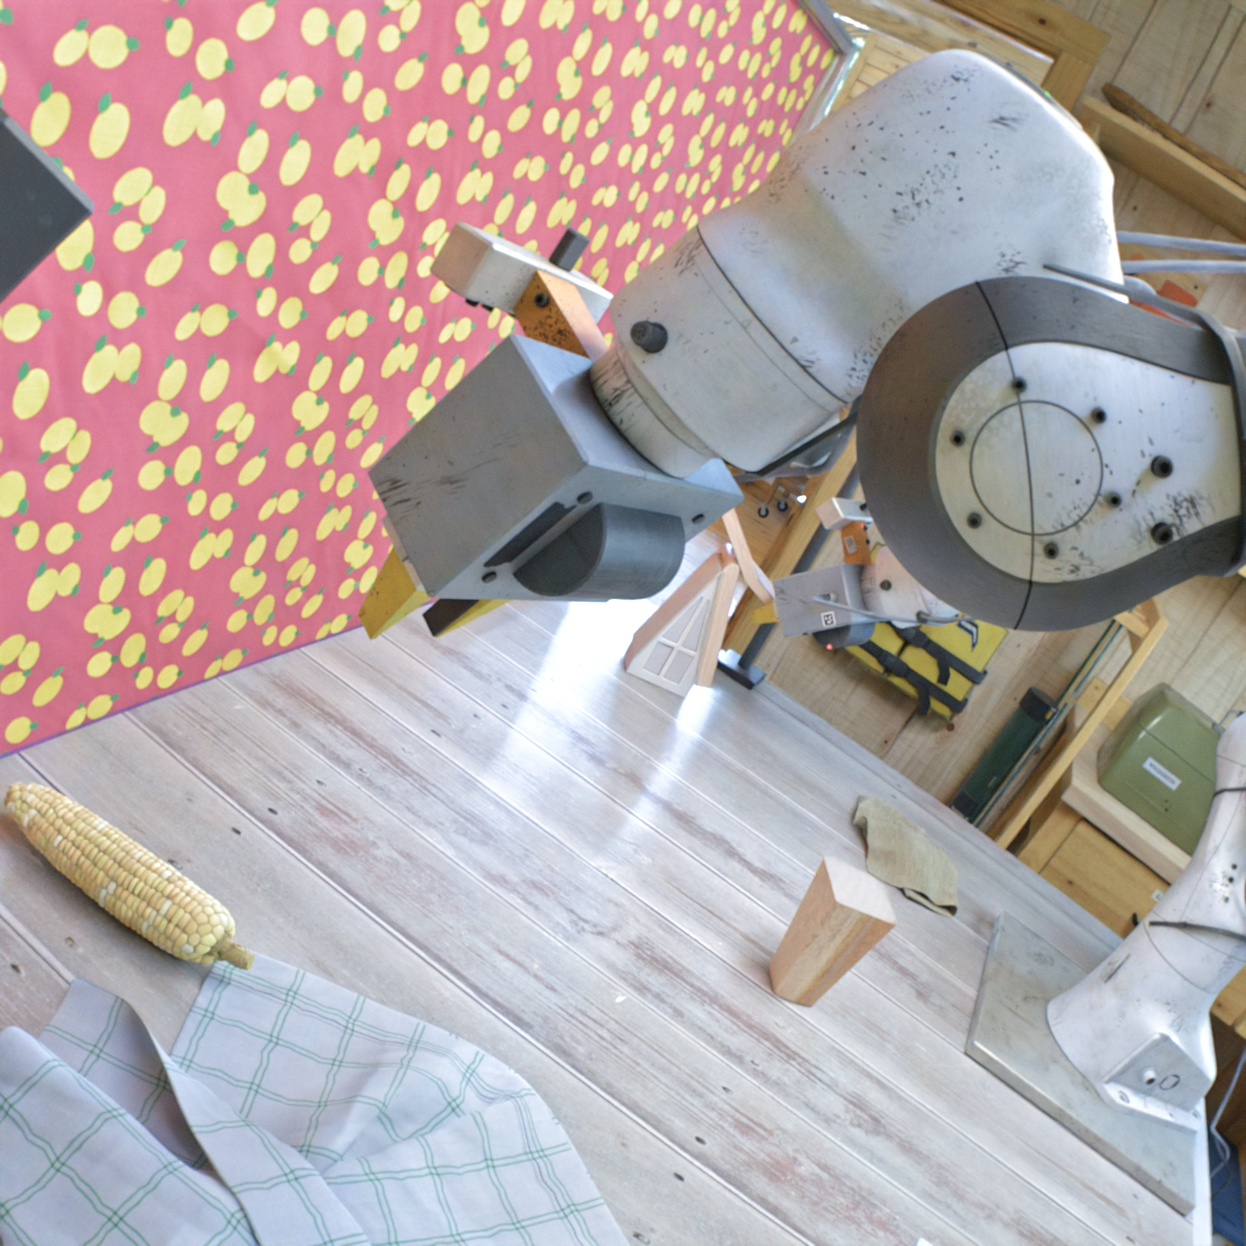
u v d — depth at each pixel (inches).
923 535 11.18
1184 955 36.06
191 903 25.66
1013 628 11.66
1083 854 65.64
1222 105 60.41
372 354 32.25
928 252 12.46
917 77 11.79
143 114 19.26
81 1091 20.62
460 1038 28.41
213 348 26.19
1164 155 56.73
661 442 15.65
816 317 13.49
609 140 34.65
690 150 39.88
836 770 52.40
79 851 25.88
